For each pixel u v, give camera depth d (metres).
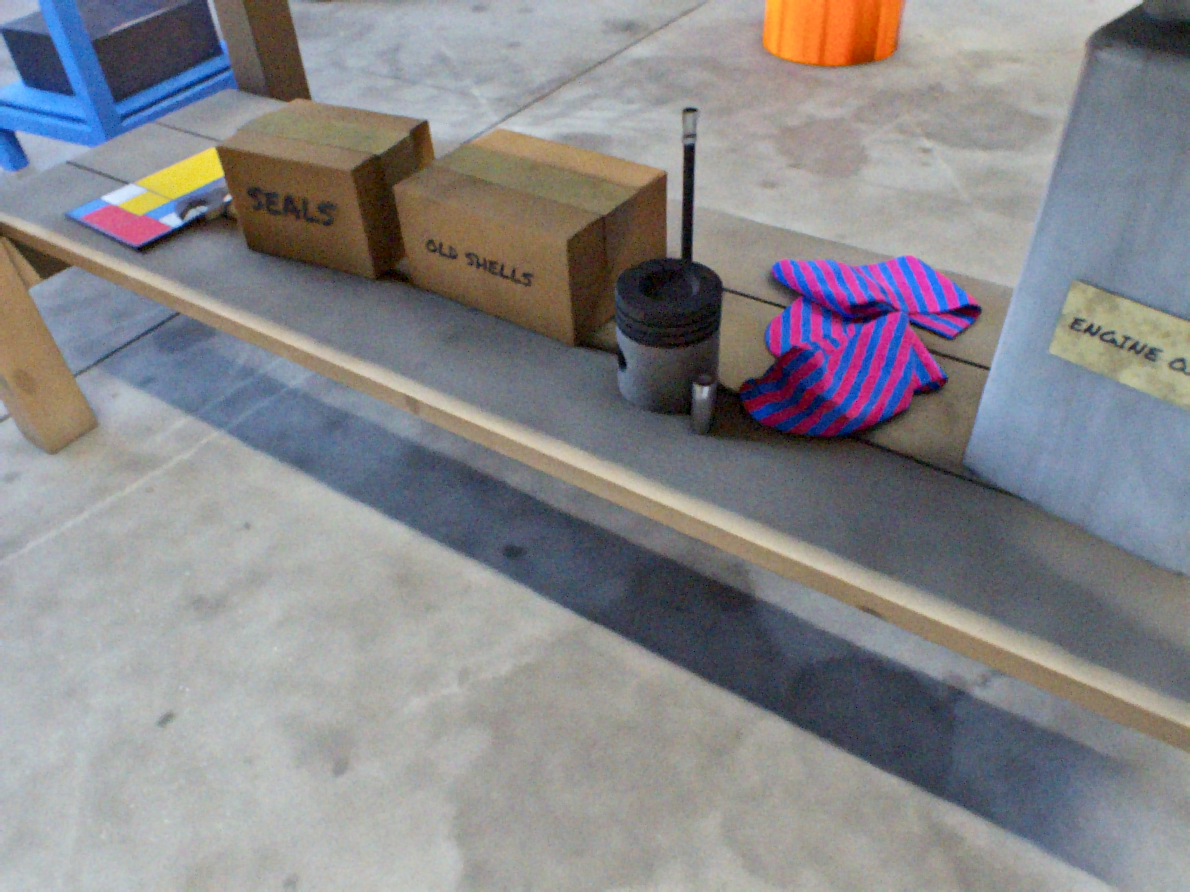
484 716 0.839
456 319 0.802
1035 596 0.549
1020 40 2.071
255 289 0.857
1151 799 0.747
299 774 0.804
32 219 0.992
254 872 0.740
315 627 0.924
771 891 0.710
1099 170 0.470
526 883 0.724
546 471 0.680
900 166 1.622
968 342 0.741
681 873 0.724
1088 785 0.759
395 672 0.879
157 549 1.015
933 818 0.746
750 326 0.772
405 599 0.946
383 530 1.020
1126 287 0.490
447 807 0.775
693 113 0.615
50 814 0.785
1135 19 0.456
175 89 1.490
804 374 0.684
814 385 0.684
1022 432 0.585
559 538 0.998
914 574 0.566
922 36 2.116
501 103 1.928
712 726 0.820
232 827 0.770
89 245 0.939
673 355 0.656
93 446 1.154
